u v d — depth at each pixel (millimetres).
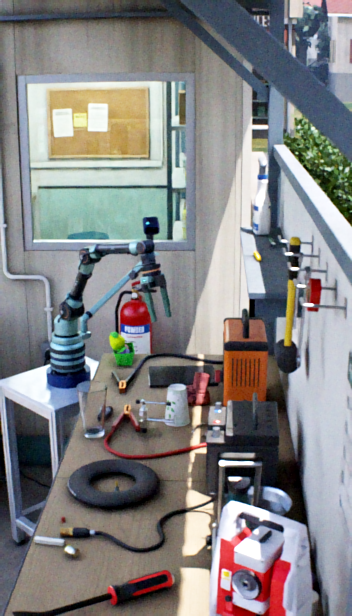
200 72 3460
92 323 3823
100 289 3772
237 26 799
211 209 3635
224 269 3713
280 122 2747
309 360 1905
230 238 3669
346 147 829
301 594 1263
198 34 2685
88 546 1792
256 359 2399
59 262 3745
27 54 3474
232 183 3595
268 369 2833
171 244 3708
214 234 3668
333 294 1524
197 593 1624
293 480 2075
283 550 1250
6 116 3560
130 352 2907
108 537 1814
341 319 1423
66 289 3781
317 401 1743
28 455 4035
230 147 3549
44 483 3866
